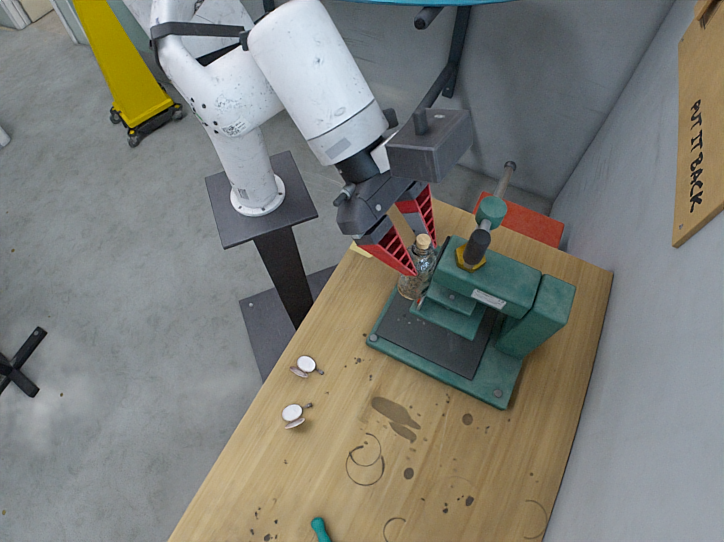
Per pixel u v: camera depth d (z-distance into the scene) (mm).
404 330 721
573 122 1608
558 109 1596
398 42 1708
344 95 314
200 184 2106
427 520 593
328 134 329
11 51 2965
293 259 1072
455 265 572
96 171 2179
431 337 713
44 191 2118
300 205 861
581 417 662
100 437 1472
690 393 406
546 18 1323
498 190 483
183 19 367
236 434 660
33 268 1863
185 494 1378
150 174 2153
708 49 672
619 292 738
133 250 1906
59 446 1448
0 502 1325
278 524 591
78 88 2600
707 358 402
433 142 284
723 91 562
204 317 1729
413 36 1649
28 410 1515
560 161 1802
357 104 322
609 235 936
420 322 728
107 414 1518
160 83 2417
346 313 768
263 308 1733
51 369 1606
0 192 2130
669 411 430
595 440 575
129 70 1989
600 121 1539
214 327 1705
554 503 601
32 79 2708
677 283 536
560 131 1676
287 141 2253
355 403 685
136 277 1830
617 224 908
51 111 2486
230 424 1507
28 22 3182
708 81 632
